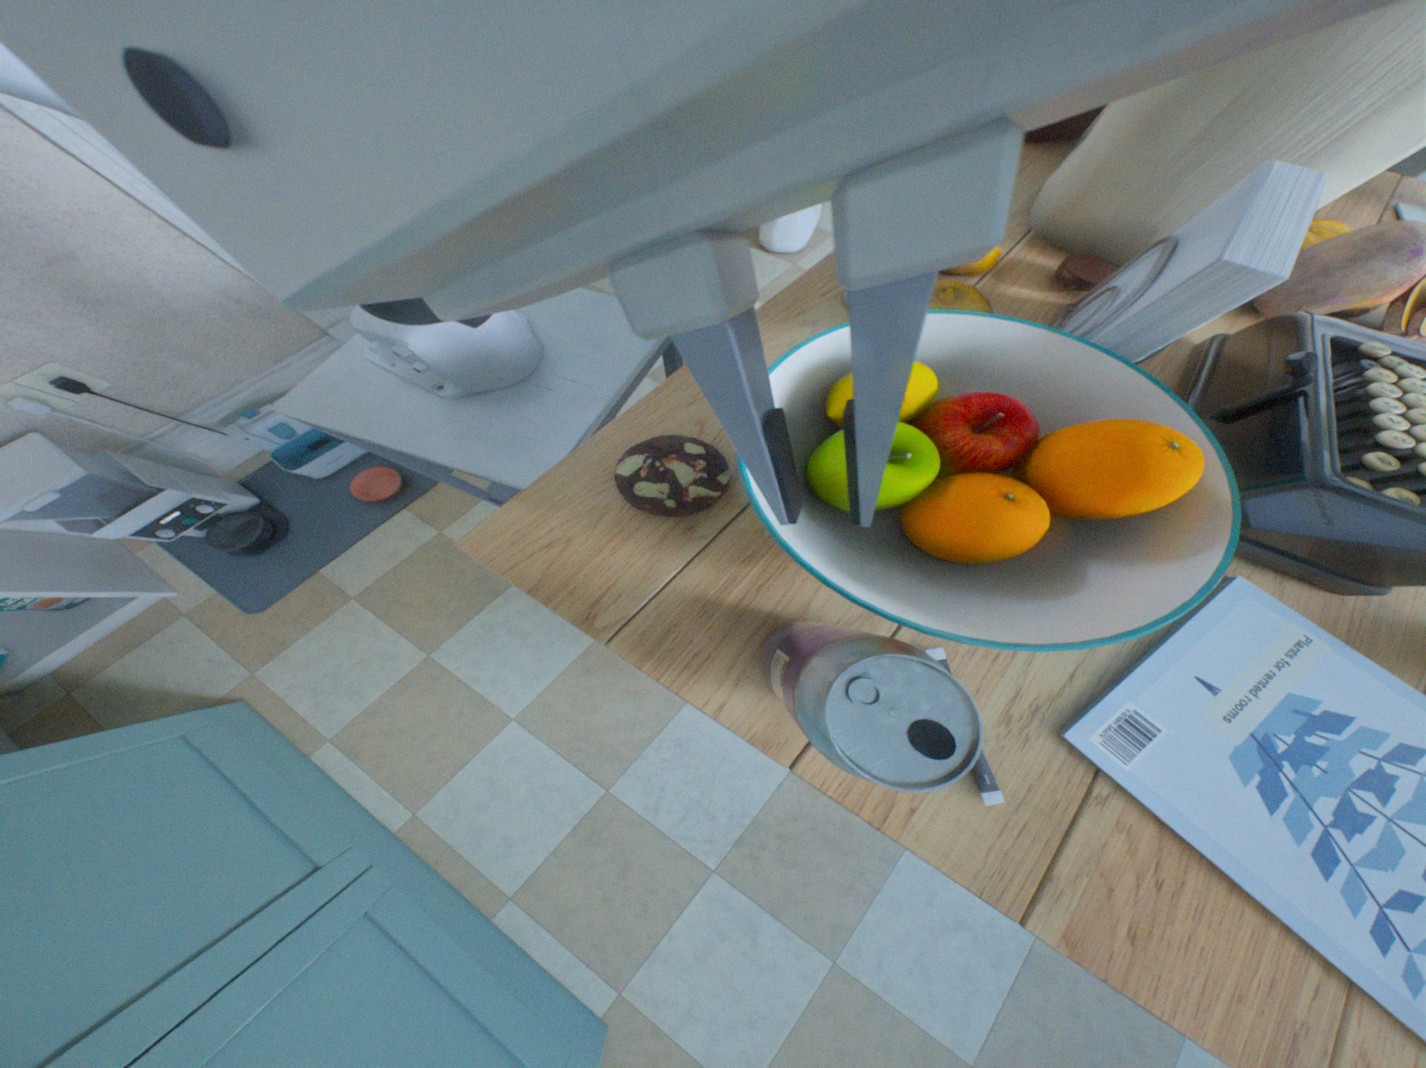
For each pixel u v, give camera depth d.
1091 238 0.364
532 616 0.955
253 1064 0.448
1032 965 0.725
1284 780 0.216
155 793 0.627
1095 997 0.709
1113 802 0.216
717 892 0.761
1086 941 0.194
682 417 0.310
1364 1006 0.186
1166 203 0.319
